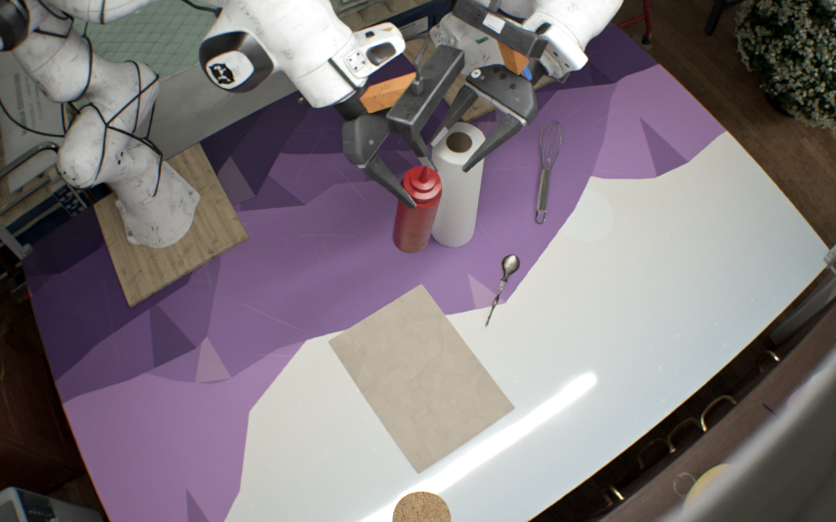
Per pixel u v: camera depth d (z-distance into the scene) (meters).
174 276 1.213
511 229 1.292
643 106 1.459
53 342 1.146
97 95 0.925
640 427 1.109
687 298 1.230
